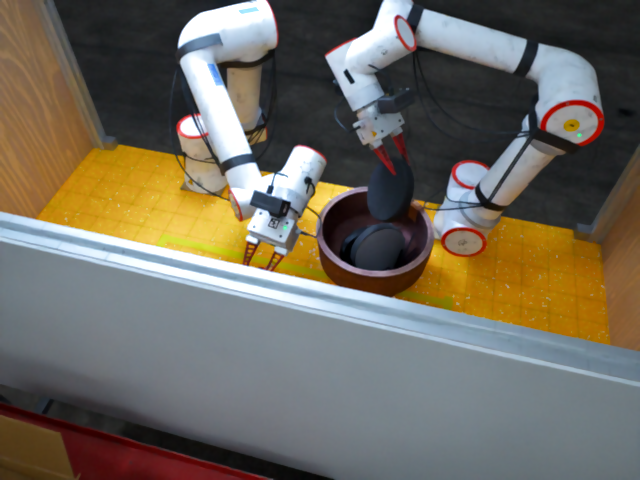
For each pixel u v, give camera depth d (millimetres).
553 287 1458
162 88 3332
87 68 3477
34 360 1041
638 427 628
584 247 1552
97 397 1122
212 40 1170
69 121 1670
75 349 927
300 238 1565
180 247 1539
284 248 1070
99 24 3855
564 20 3955
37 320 868
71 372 1036
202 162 1592
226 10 1196
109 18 3913
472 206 1271
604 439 674
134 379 966
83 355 940
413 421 784
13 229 708
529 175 1157
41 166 1586
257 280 653
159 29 3809
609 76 3472
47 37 1496
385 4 1133
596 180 2823
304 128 3082
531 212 2666
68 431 1107
